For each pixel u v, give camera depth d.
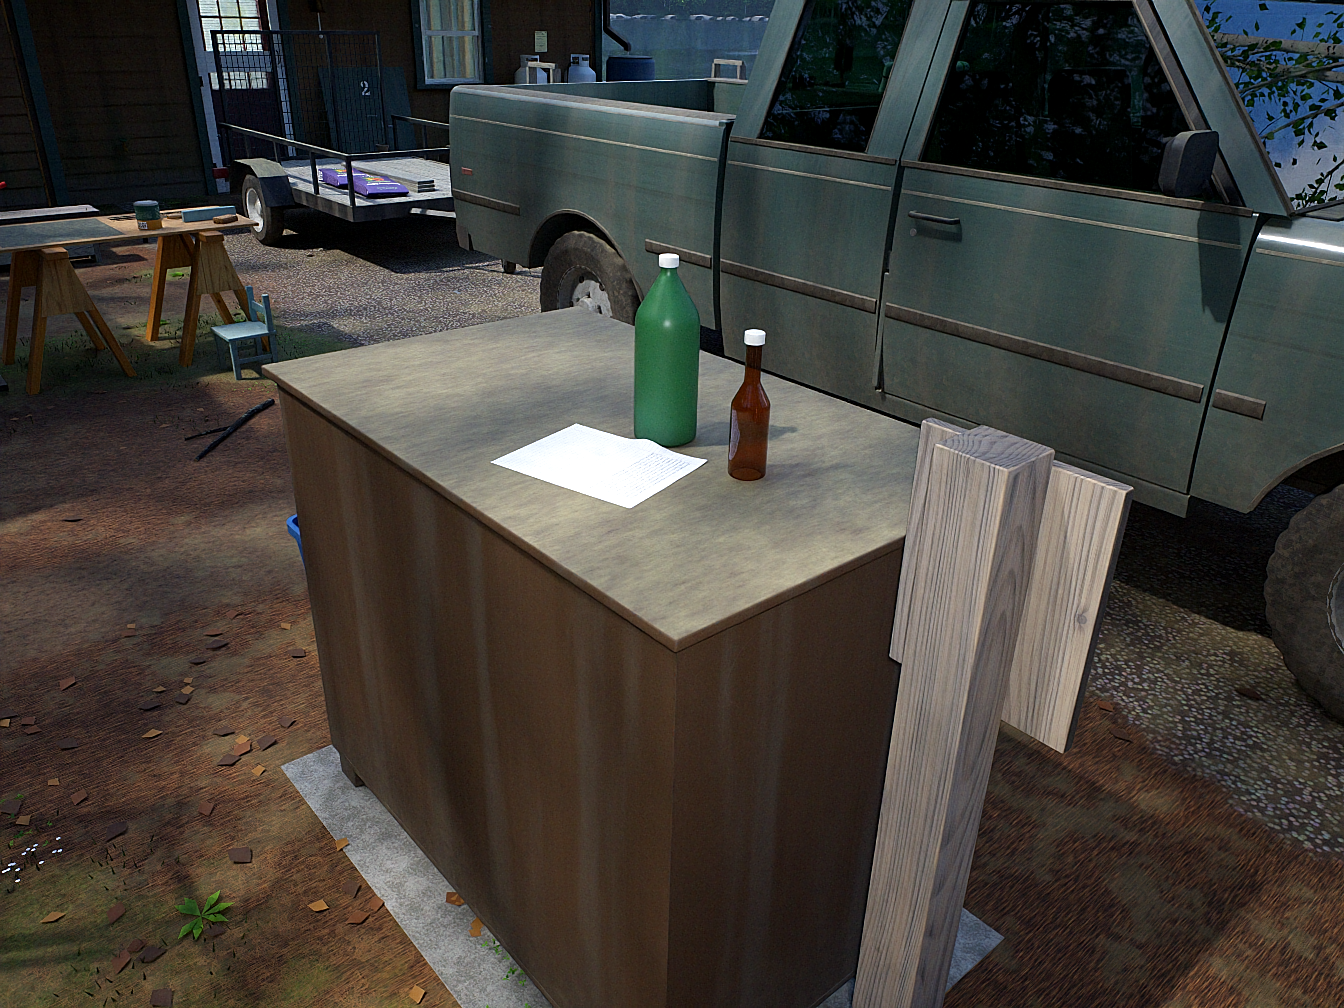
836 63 10.845
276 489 3.949
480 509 1.488
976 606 1.078
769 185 3.738
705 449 1.709
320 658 2.353
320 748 2.582
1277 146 3.604
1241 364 2.651
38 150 8.420
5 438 4.348
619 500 1.523
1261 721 2.763
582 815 1.541
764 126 3.749
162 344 5.580
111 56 8.997
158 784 2.451
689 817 1.369
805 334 3.812
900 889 1.291
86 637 3.008
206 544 3.538
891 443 1.750
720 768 1.377
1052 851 2.314
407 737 2.045
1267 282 2.559
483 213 5.288
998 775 2.543
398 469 1.719
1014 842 2.337
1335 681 2.700
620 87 5.842
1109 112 4.143
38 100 8.293
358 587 2.027
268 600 3.215
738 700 1.349
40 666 2.873
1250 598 3.354
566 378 2.023
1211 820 2.415
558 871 1.662
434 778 1.989
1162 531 3.782
